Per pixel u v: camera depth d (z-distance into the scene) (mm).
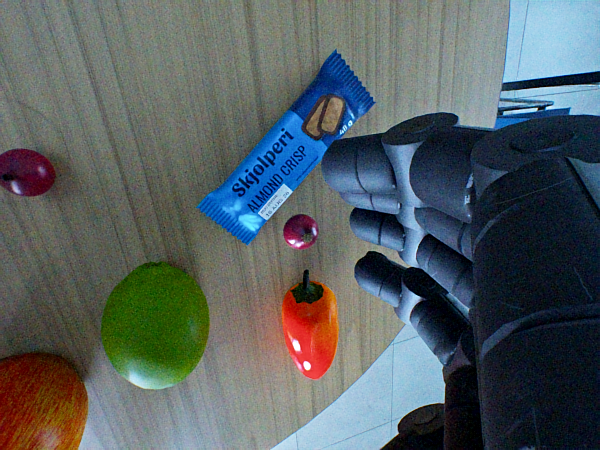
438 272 140
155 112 173
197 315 169
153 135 176
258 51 179
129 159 177
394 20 196
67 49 153
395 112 216
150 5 157
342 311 259
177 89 173
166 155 182
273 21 176
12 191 148
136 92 168
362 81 202
